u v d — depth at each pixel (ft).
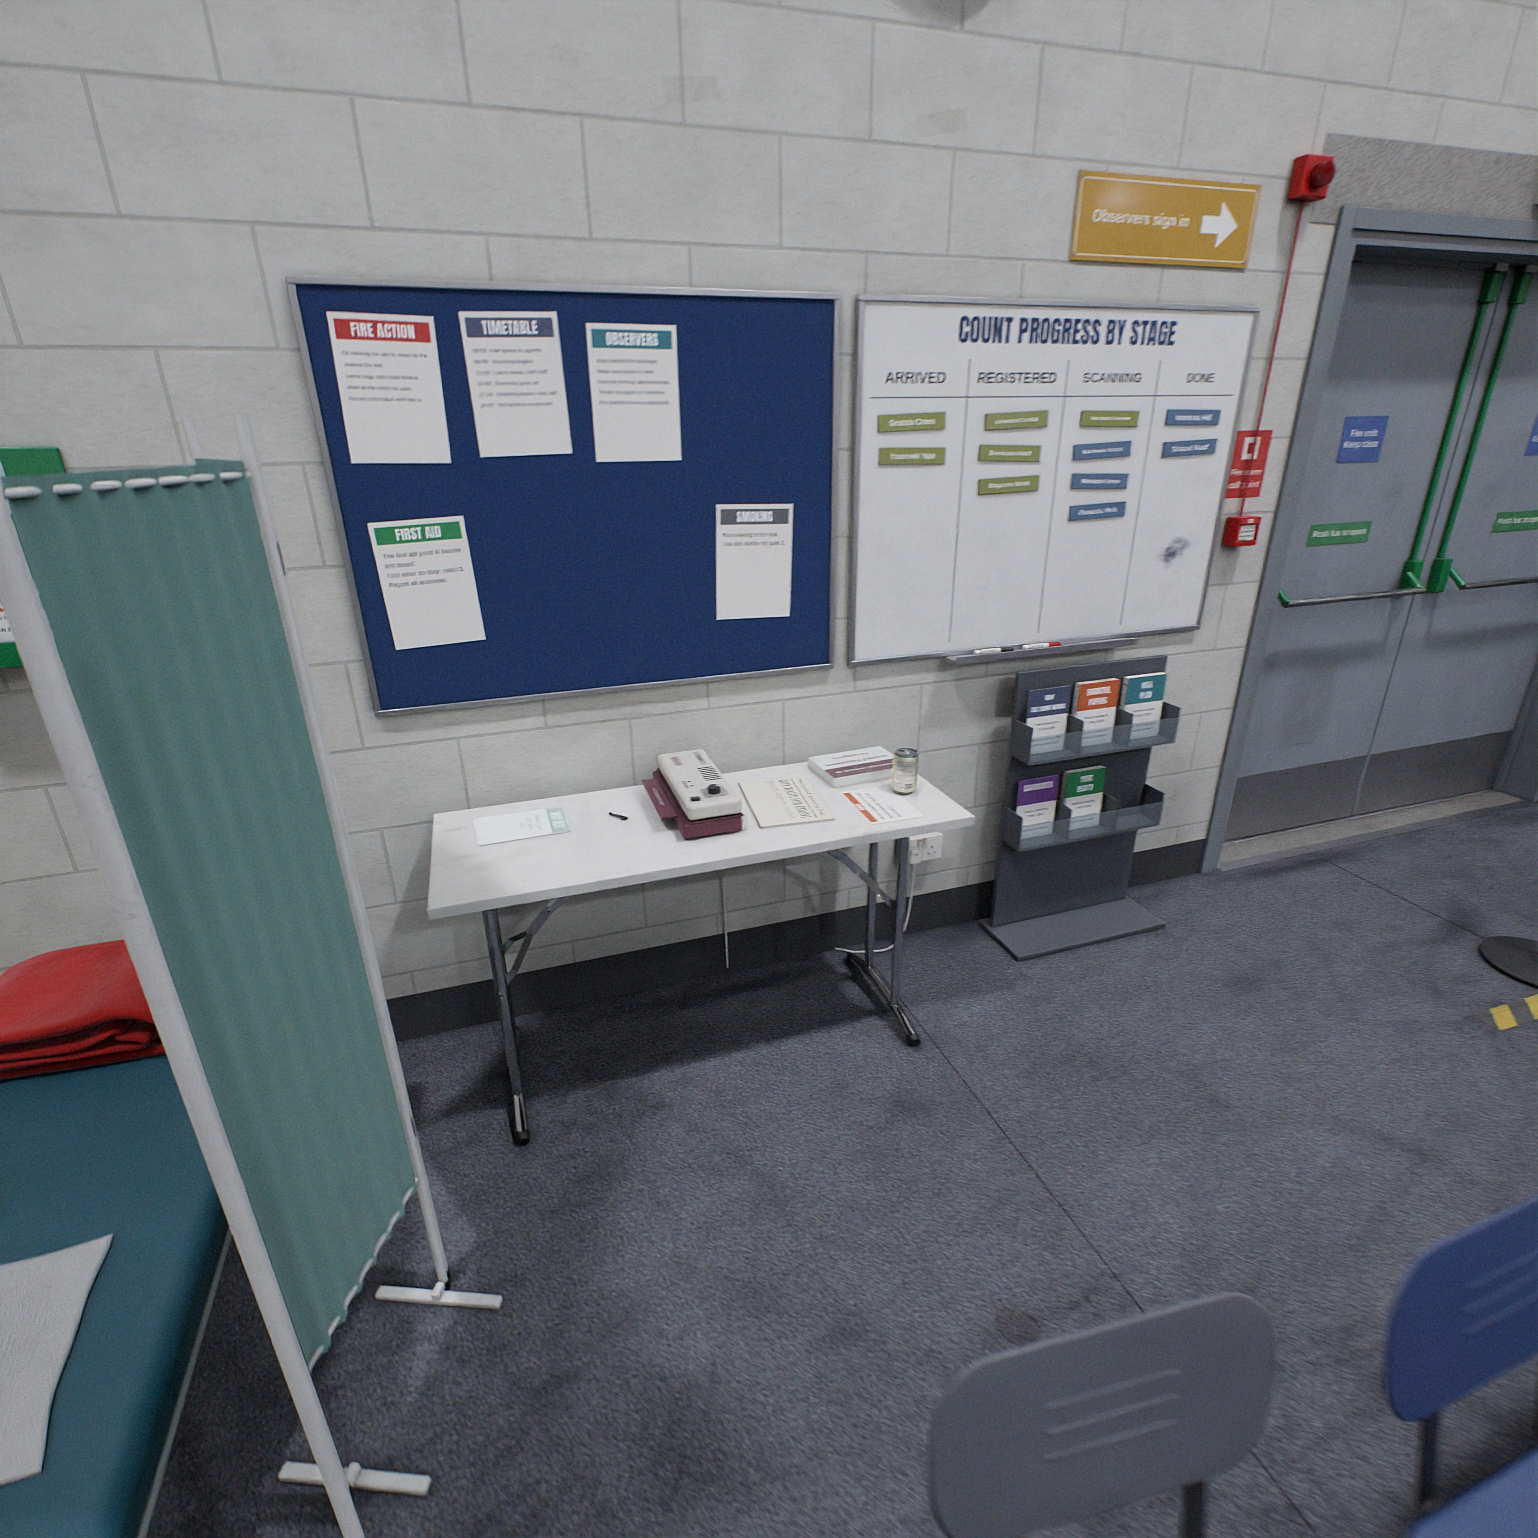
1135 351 7.739
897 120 6.455
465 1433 4.833
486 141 5.704
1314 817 11.811
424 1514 4.473
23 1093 4.502
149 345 5.533
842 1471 4.626
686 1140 6.799
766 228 6.440
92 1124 4.290
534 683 7.099
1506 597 11.415
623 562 6.968
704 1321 5.416
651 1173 6.503
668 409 6.641
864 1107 7.097
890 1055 7.678
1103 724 8.796
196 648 3.358
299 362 5.821
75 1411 3.023
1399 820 11.980
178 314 5.523
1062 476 7.970
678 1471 4.639
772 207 6.400
